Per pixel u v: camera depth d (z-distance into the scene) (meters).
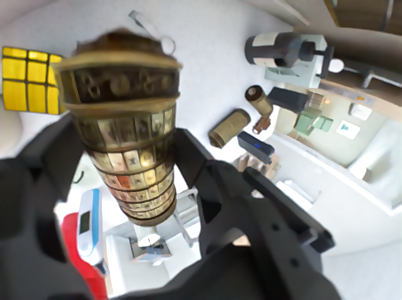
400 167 0.651
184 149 0.066
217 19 0.139
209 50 0.167
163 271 1.922
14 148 0.073
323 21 0.153
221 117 0.271
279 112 2.139
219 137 0.244
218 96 0.233
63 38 0.064
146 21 0.095
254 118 0.352
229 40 0.171
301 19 0.161
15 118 0.060
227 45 0.176
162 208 0.073
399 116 0.105
